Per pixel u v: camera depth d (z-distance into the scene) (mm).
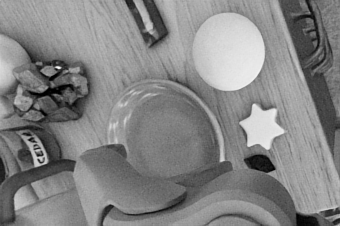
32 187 514
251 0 293
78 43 375
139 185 166
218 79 276
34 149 404
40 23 385
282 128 318
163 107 355
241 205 132
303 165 329
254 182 146
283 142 328
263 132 322
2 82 364
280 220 131
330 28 1011
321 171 324
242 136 342
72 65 372
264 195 134
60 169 356
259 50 271
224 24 257
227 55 259
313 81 553
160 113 358
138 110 368
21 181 312
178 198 153
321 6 999
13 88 380
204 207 136
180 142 360
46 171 338
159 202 147
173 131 359
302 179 334
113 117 364
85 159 224
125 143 389
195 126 348
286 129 322
